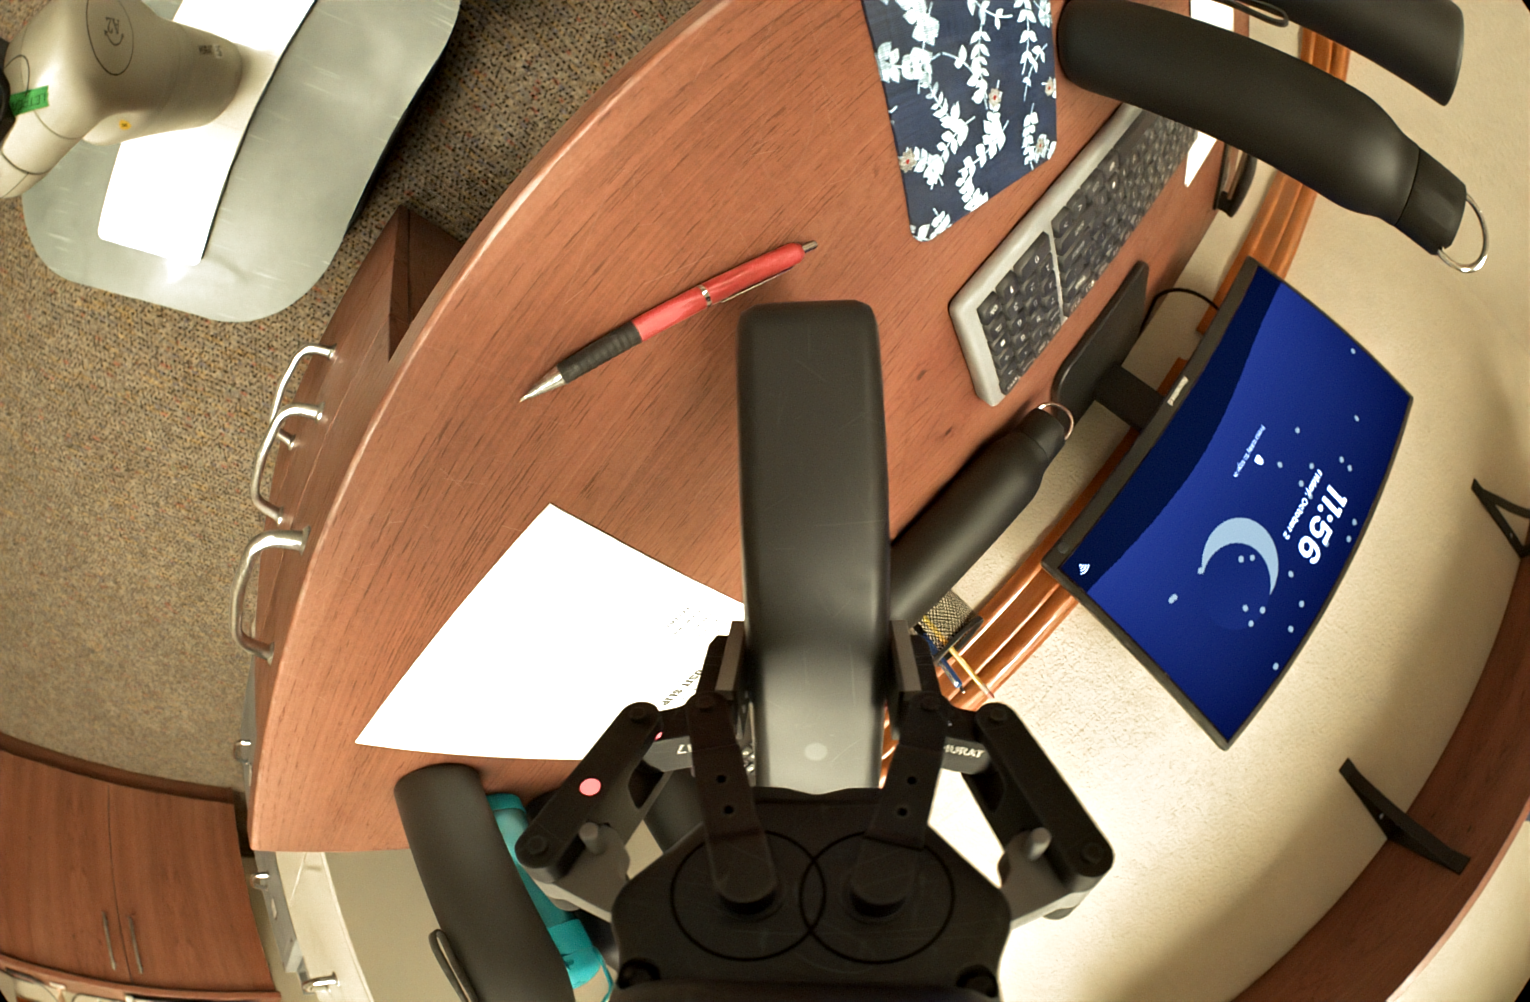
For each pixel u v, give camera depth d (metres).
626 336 0.186
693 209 0.176
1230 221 0.599
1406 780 0.233
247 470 0.634
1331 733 0.353
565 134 0.138
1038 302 0.332
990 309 0.303
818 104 0.170
